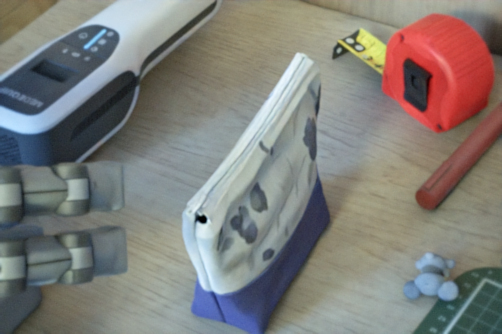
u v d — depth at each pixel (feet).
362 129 2.389
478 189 2.221
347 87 2.512
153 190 2.259
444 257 2.075
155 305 2.009
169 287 2.043
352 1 2.737
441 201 2.198
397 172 2.273
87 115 2.261
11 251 1.342
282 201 1.905
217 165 2.314
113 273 1.504
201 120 2.437
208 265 1.764
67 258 1.414
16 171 1.351
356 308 1.984
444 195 2.171
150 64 2.455
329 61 2.596
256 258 1.858
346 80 2.533
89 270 1.437
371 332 1.938
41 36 2.731
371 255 2.087
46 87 2.240
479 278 2.013
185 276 2.064
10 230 1.615
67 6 2.838
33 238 1.413
